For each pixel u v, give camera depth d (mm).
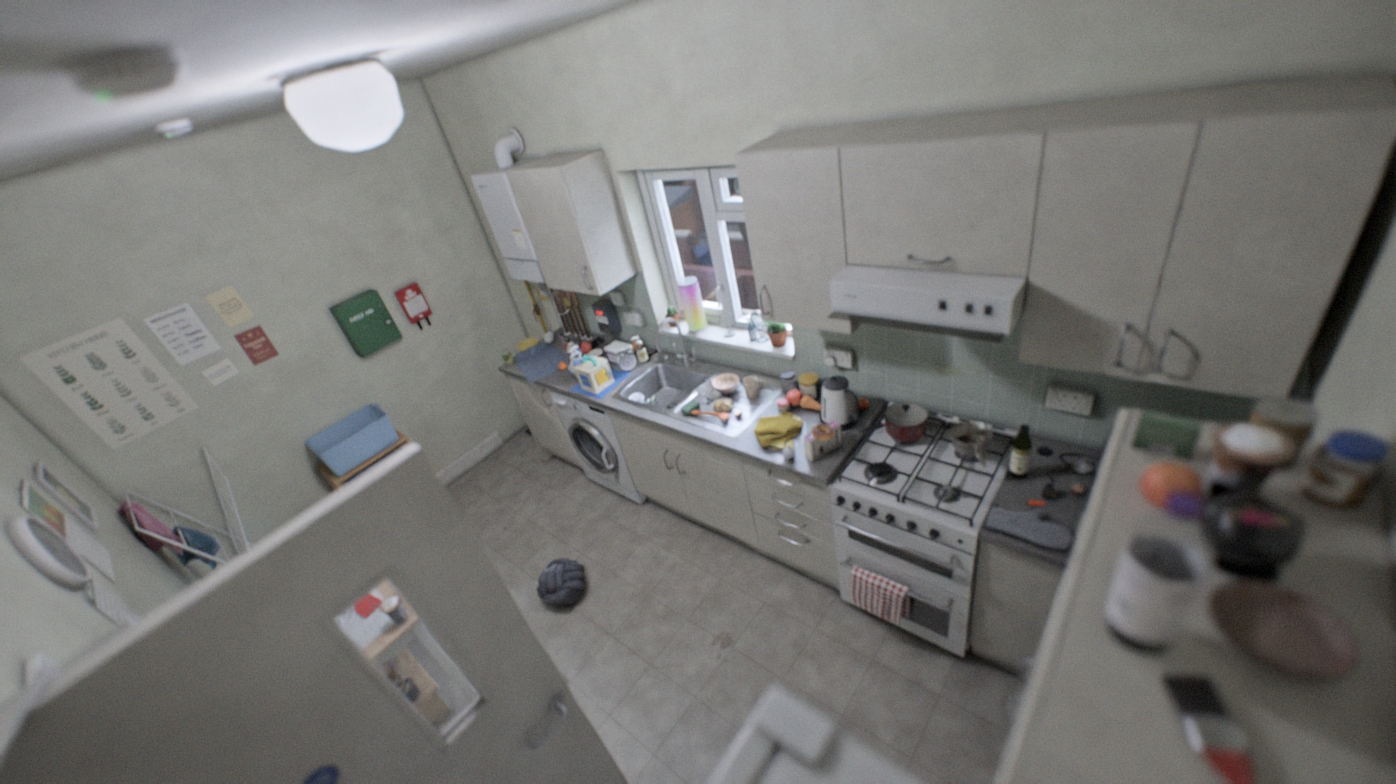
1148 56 1500
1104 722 730
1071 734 727
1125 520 963
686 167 2897
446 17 1260
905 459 2412
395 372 4059
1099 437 2134
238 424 3414
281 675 1101
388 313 3814
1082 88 1620
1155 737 705
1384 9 1199
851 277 1978
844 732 2378
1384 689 688
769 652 2752
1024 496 2061
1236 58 1403
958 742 2252
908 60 1863
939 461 2308
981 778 2138
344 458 3590
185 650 974
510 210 3387
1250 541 799
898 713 2391
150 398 3087
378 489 1167
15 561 1610
